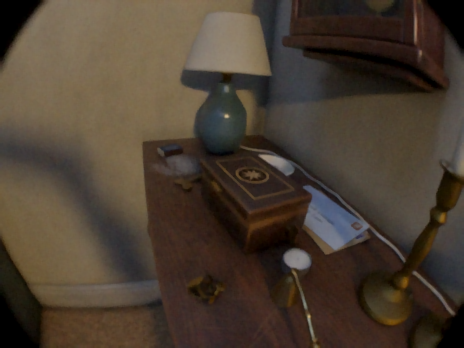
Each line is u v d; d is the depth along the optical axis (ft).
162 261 0.922
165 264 0.910
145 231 2.717
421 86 0.769
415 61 0.567
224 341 0.635
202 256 0.977
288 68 2.049
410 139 1.037
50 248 2.279
